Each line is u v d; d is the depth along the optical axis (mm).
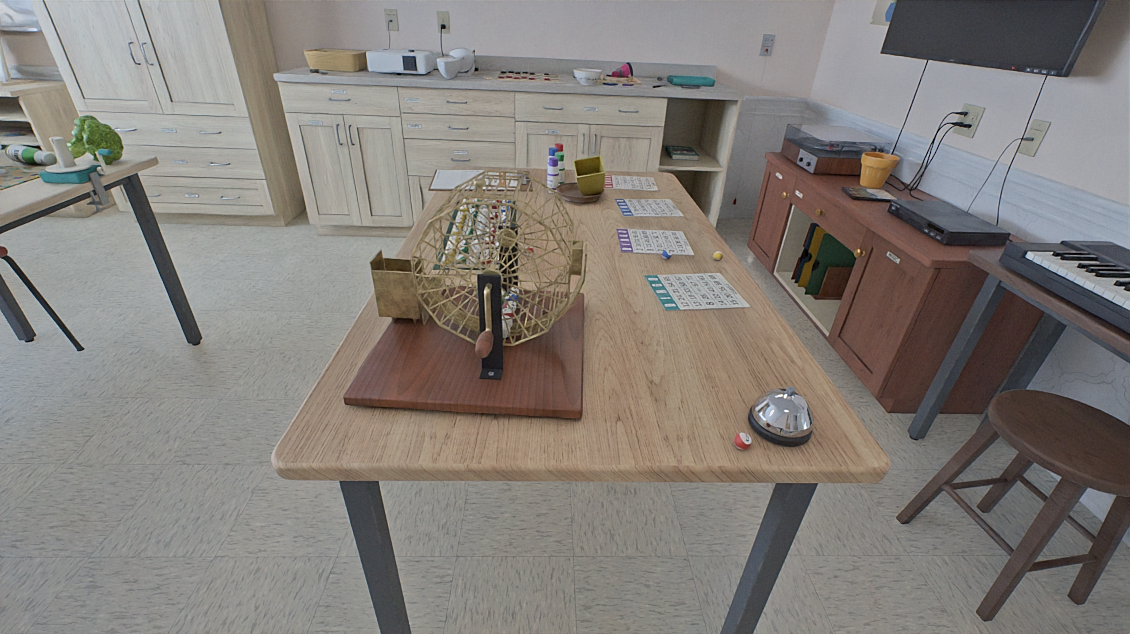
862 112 2710
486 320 689
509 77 2738
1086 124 1585
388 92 2611
